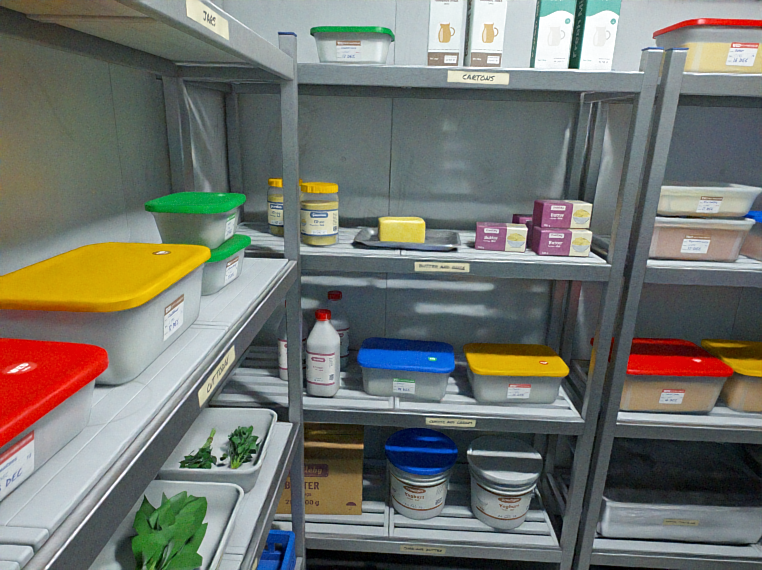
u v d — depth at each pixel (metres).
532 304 1.666
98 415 0.502
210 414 1.174
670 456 1.616
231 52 0.673
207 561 0.841
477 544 1.441
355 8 1.431
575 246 1.225
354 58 1.134
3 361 0.450
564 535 1.416
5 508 0.378
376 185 1.573
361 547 1.451
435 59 1.143
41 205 0.738
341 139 1.537
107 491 0.404
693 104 1.415
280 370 1.452
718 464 1.583
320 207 1.230
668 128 1.085
